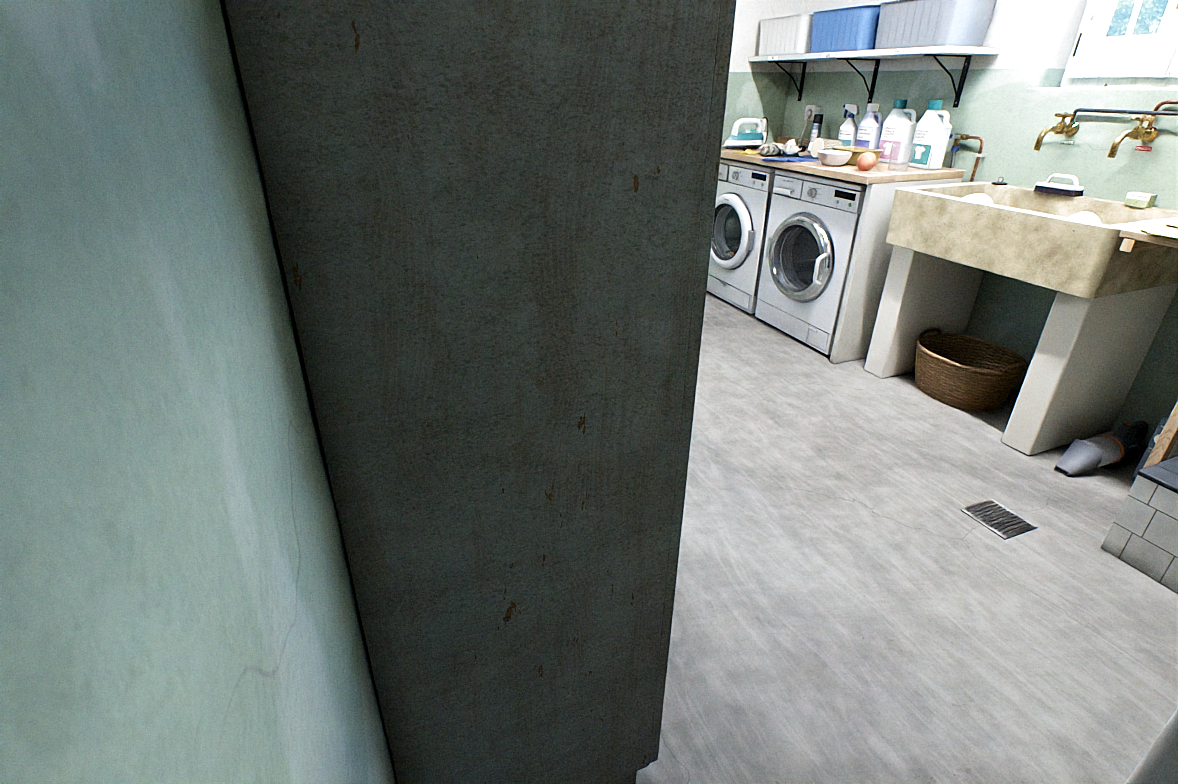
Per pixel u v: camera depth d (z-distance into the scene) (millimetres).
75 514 120
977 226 2189
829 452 2229
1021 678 1384
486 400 669
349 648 565
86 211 150
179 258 221
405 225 558
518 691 898
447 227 573
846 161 2801
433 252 578
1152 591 1625
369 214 542
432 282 590
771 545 1777
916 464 2161
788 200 3061
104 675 121
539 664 891
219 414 240
